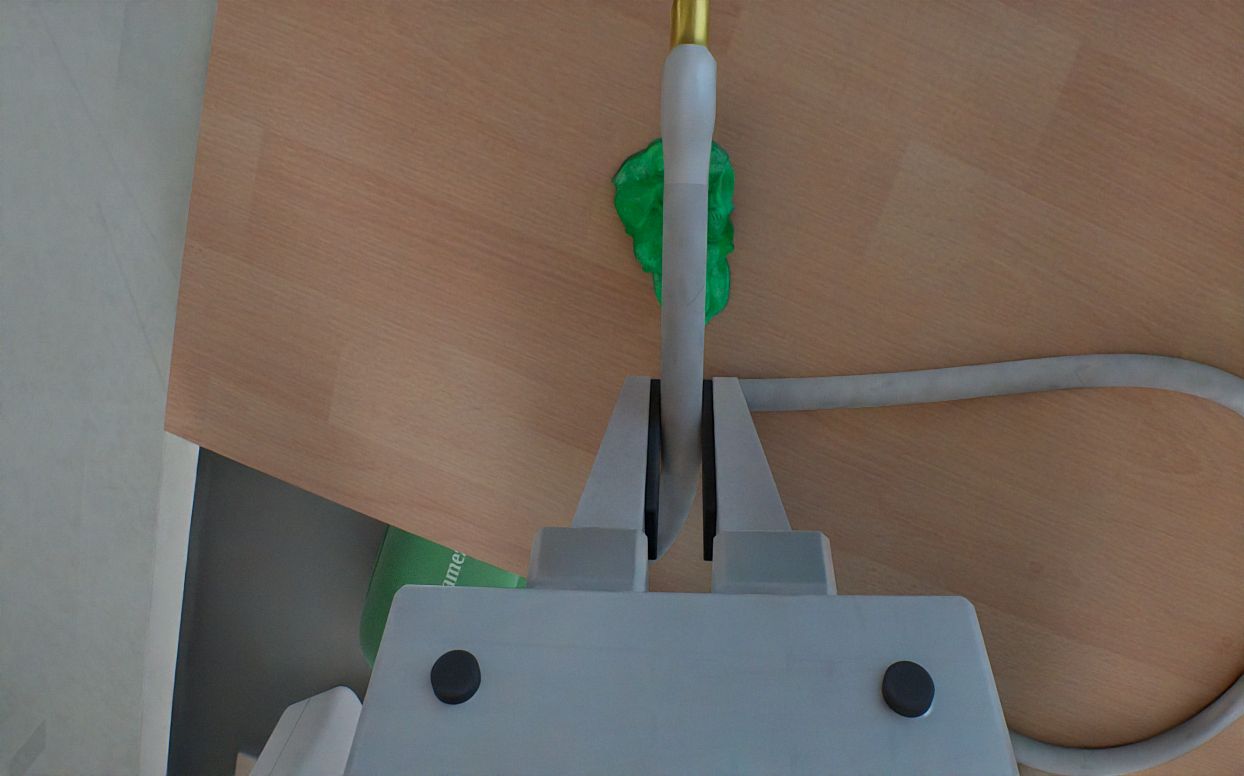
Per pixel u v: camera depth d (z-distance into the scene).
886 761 0.092
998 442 0.235
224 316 0.241
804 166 0.215
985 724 0.094
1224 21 0.196
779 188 0.218
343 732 0.266
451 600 0.110
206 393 0.249
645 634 0.106
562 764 0.093
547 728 0.097
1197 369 0.217
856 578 0.252
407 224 0.228
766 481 0.140
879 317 0.226
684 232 0.144
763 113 0.212
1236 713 0.250
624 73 0.212
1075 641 0.254
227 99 0.221
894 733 0.094
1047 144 0.209
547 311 0.233
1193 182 0.208
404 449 0.250
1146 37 0.199
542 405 0.242
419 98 0.217
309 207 0.229
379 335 0.239
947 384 0.223
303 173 0.226
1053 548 0.244
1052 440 0.234
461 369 0.240
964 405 0.232
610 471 0.143
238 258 0.235
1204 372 0.217
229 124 0.223
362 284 0.235
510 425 0.245
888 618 0.106
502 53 0.212
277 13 0.213
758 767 0.092
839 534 0.248
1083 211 0.213
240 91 0.220
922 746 0.093
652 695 0.099
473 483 0.252
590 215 0.224
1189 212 0.211
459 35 0.212
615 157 0.218
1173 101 0.203
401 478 0.253
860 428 0.237
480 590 0.111
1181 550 0.242
